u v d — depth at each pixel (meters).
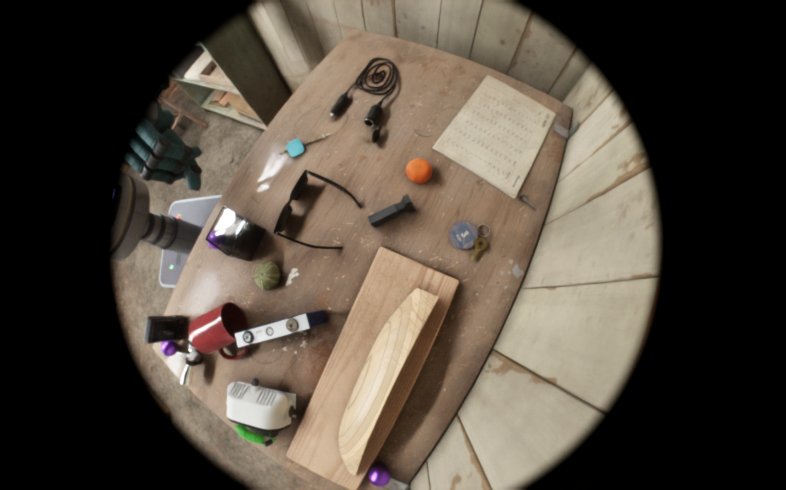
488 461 0.241
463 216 0.477
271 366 0.447
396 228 0.483
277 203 0.515
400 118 0.533
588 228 0.298
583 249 0.292
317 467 0.384
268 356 0.451
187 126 1.707
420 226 0.480
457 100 0.534
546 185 0.477
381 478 0.353
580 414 0.164
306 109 0.562
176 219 0.955
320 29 0.834
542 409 0.217
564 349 0.238
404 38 0.736
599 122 0.358
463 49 0.674
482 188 0.486
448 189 0.490
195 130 1.682
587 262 0.271
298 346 0.452
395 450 0.397
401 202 0.446
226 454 1.164
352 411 0.372
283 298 0.472
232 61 0.954
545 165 0.486
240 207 0.522
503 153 0.493
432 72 0.558
